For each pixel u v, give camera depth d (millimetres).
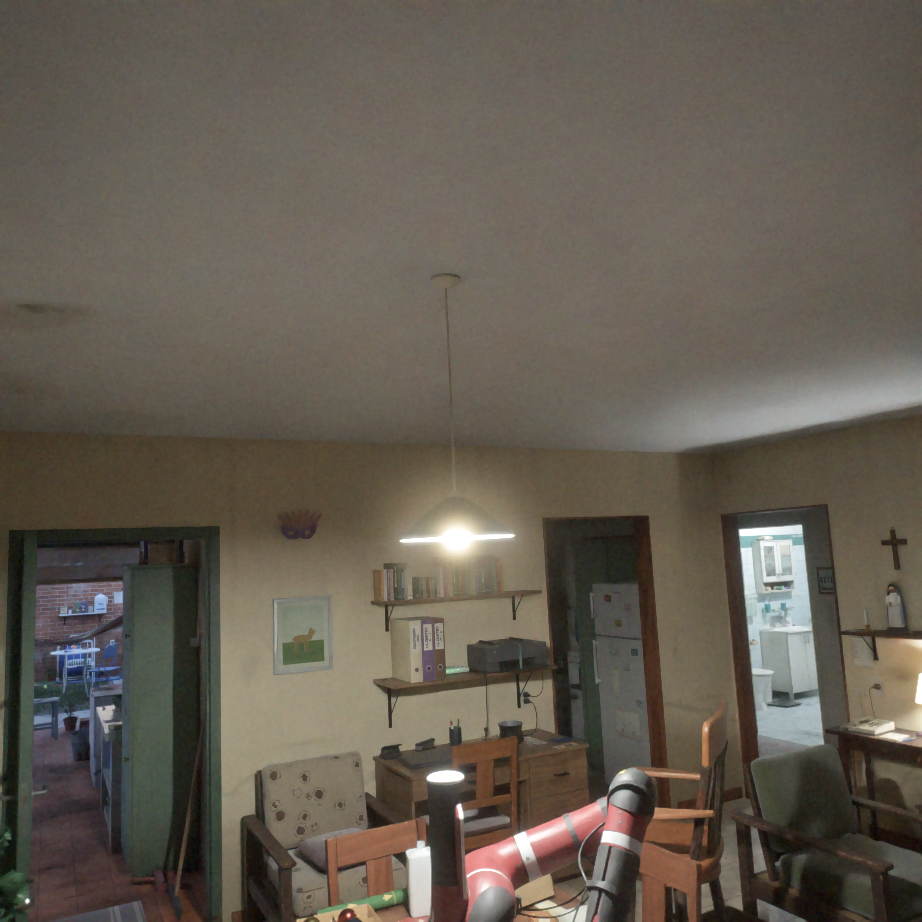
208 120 1289
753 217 1767
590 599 6273
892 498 4797
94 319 2256
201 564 5034
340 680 4480
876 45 1175
